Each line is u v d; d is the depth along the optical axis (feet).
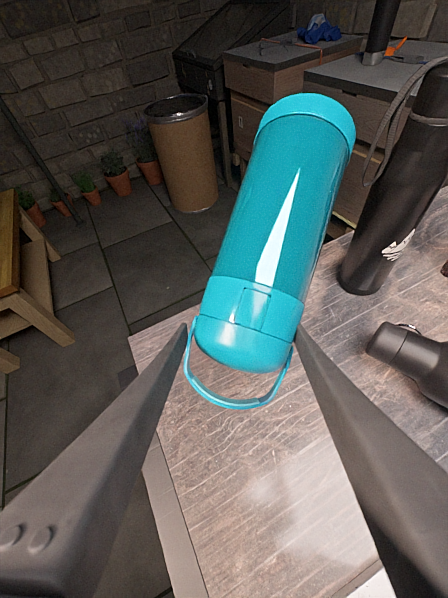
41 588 0.169
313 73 3.153
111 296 5.265
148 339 1.324
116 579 2.753
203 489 0.915
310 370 0.432
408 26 3.950
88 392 4.074
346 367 1.107
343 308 1.284
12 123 5.057
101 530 0.217
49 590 0.169
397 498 0.203
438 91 0.681
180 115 4.919
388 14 2.666
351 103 2.900
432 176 0.814
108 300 5.209
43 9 5.219
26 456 3.620
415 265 1.386
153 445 1.031
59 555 0.176
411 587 0.180
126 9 5.738
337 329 1.220
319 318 1.268
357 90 2.776
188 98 5.479
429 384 0.892
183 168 5.728
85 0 5.372
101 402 3.949
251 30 4.903
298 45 4.055
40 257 5.273
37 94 6.025
